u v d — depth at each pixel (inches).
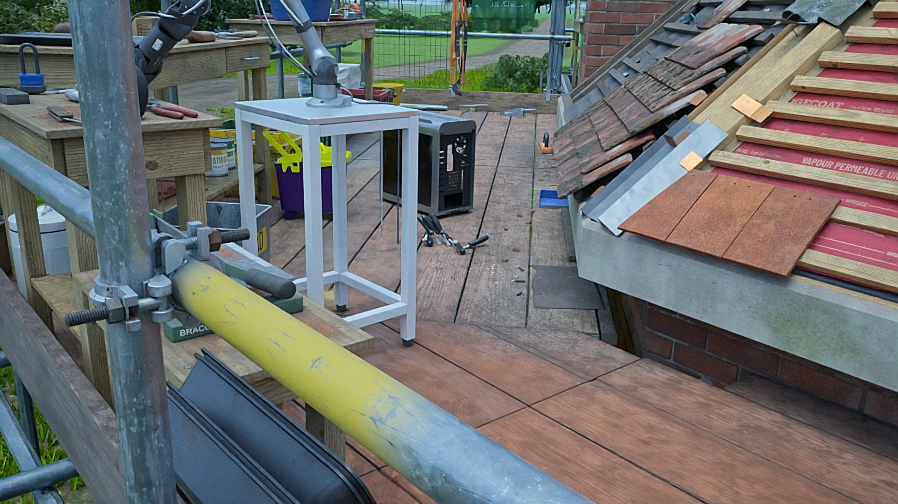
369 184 169.03
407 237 84.92
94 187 26.61
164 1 153.02
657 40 166.58
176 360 48.83
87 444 58.57
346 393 20.13
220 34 126.39
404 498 61.66
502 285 109.98
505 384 81.04
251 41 128.92
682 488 64.01
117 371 28.75
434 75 1664.66
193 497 33.87
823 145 78.13
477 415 74.70
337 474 32.86
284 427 36.14
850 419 75.64
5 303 77.47
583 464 66.99
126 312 26.76
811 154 79.53
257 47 133.40
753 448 70.09
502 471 16.30
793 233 72.44
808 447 70.47
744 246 74.00
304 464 34.54
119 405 29.26
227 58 120.81
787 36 91.33
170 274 28.84
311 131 73.12
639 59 166.70
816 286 69.74
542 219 145.28
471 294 106.16
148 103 73.08
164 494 30.76
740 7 138.05
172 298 29.16
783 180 79.44
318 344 22.25
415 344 89.92
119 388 28.97
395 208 149.75
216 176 132.02
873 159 74.77
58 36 98.10
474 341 91.23
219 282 27.17
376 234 132.48
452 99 294.34
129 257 27.40
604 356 88.35
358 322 83.09
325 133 74.30
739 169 82.88
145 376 28.93
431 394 78.46
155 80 98.50
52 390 65.85
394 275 112.65
